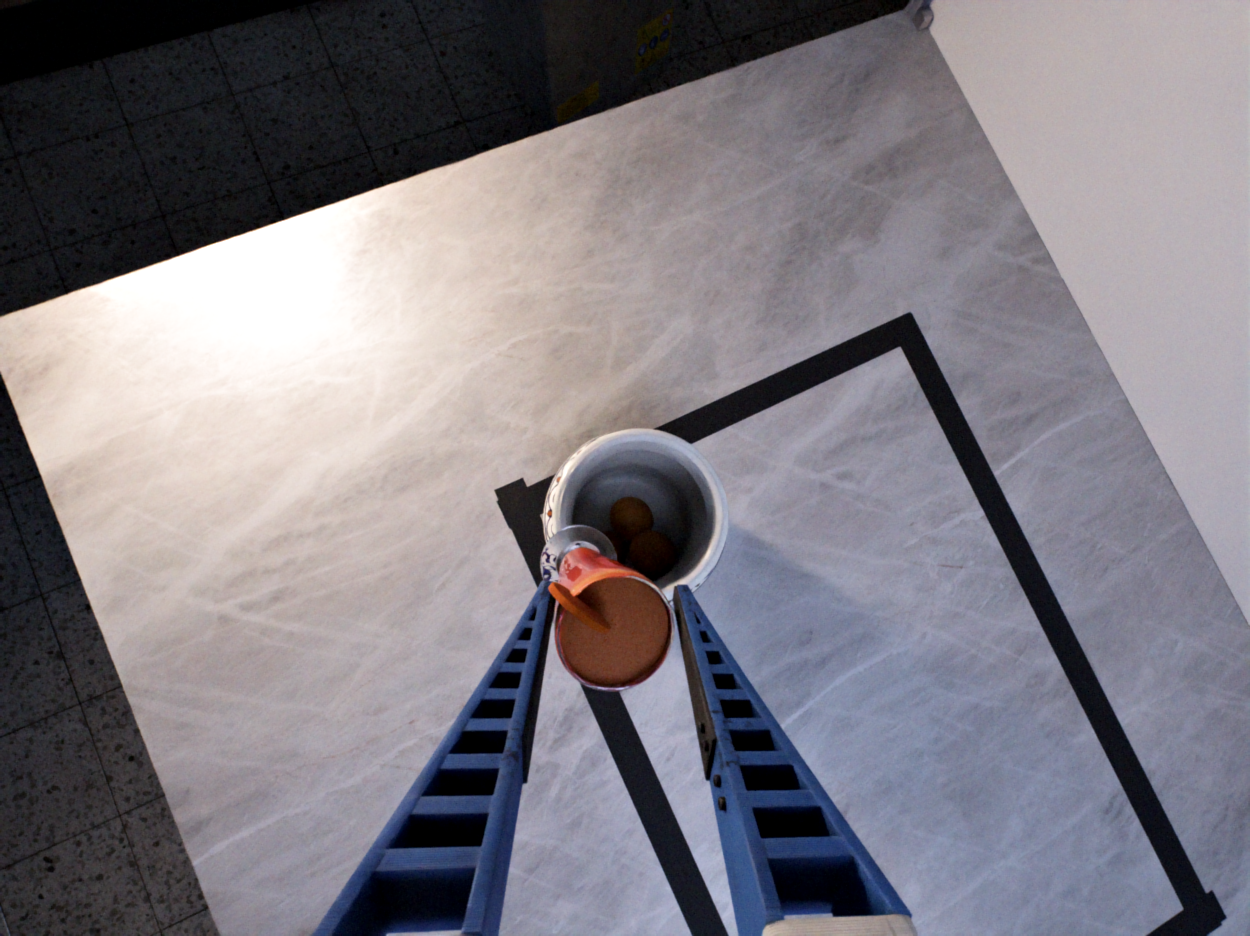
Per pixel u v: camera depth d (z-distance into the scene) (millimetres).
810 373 652
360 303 607
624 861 567
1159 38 520
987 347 681
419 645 571
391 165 1489
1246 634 671
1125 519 673
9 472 1301
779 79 696
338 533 576
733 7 1659
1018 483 664
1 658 1253
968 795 612
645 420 625
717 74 688
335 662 561
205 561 560
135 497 560
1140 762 637
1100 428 684
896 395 661
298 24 1509
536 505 601
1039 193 685
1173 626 662
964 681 627
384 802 550
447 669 571
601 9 1268
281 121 1472
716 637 149
